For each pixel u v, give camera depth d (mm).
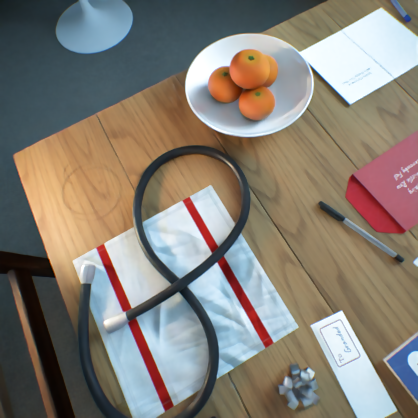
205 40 1598
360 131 510
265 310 423
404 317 410
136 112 553
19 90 1564
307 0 1649
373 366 393
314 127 519
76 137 543
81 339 413
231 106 535
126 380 404
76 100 1517
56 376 532
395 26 582
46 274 681
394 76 542
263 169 498
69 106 1508
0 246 1279
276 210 473
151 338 420
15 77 1596
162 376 403
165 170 509
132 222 481
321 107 531
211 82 501
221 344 412
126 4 1720
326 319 415
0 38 1703
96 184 508
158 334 421
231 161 490
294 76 527
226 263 448
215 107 530
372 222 456
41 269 645
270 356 405
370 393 383
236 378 398
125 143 532
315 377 393
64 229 485
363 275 432
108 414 380
